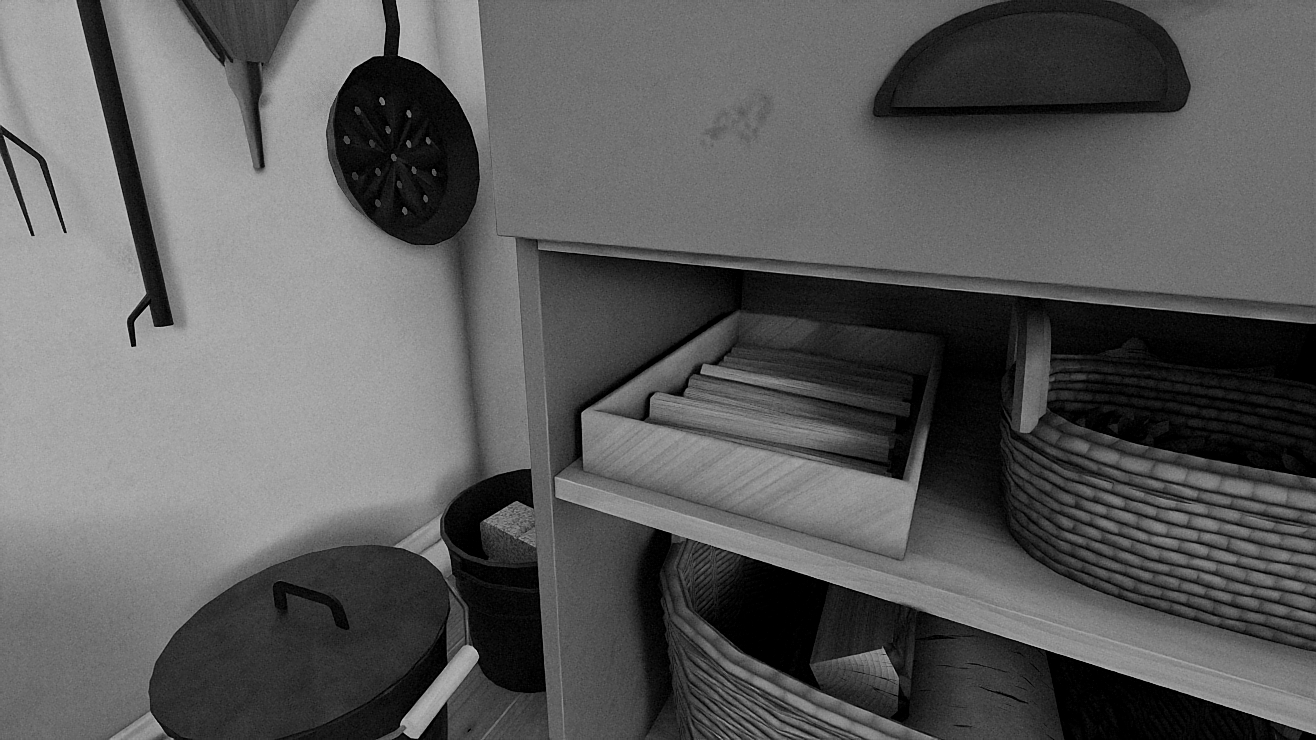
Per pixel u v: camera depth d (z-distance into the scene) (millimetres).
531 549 840
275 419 776
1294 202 212
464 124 861
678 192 314
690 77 294
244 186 699
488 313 1019
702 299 658
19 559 578
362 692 543
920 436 405
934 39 243
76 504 609
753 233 302
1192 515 297
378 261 873
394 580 676
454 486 1091
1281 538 283
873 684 504
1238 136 213
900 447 469
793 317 682
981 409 569
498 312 1008
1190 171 222
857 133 267
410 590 662
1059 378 436
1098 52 207
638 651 658
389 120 793
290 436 798
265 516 785
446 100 836
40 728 614
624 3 297
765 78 278
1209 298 245
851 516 368
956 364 682
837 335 663
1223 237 223
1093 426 446
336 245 811
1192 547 303
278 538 806
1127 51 206
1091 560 334
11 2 516
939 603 341
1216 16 207
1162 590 318
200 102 647
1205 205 222
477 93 897
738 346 682
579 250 376
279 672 557
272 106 712
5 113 523
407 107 817
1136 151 227
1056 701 556
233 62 632
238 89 644
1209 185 220
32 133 539
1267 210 216
